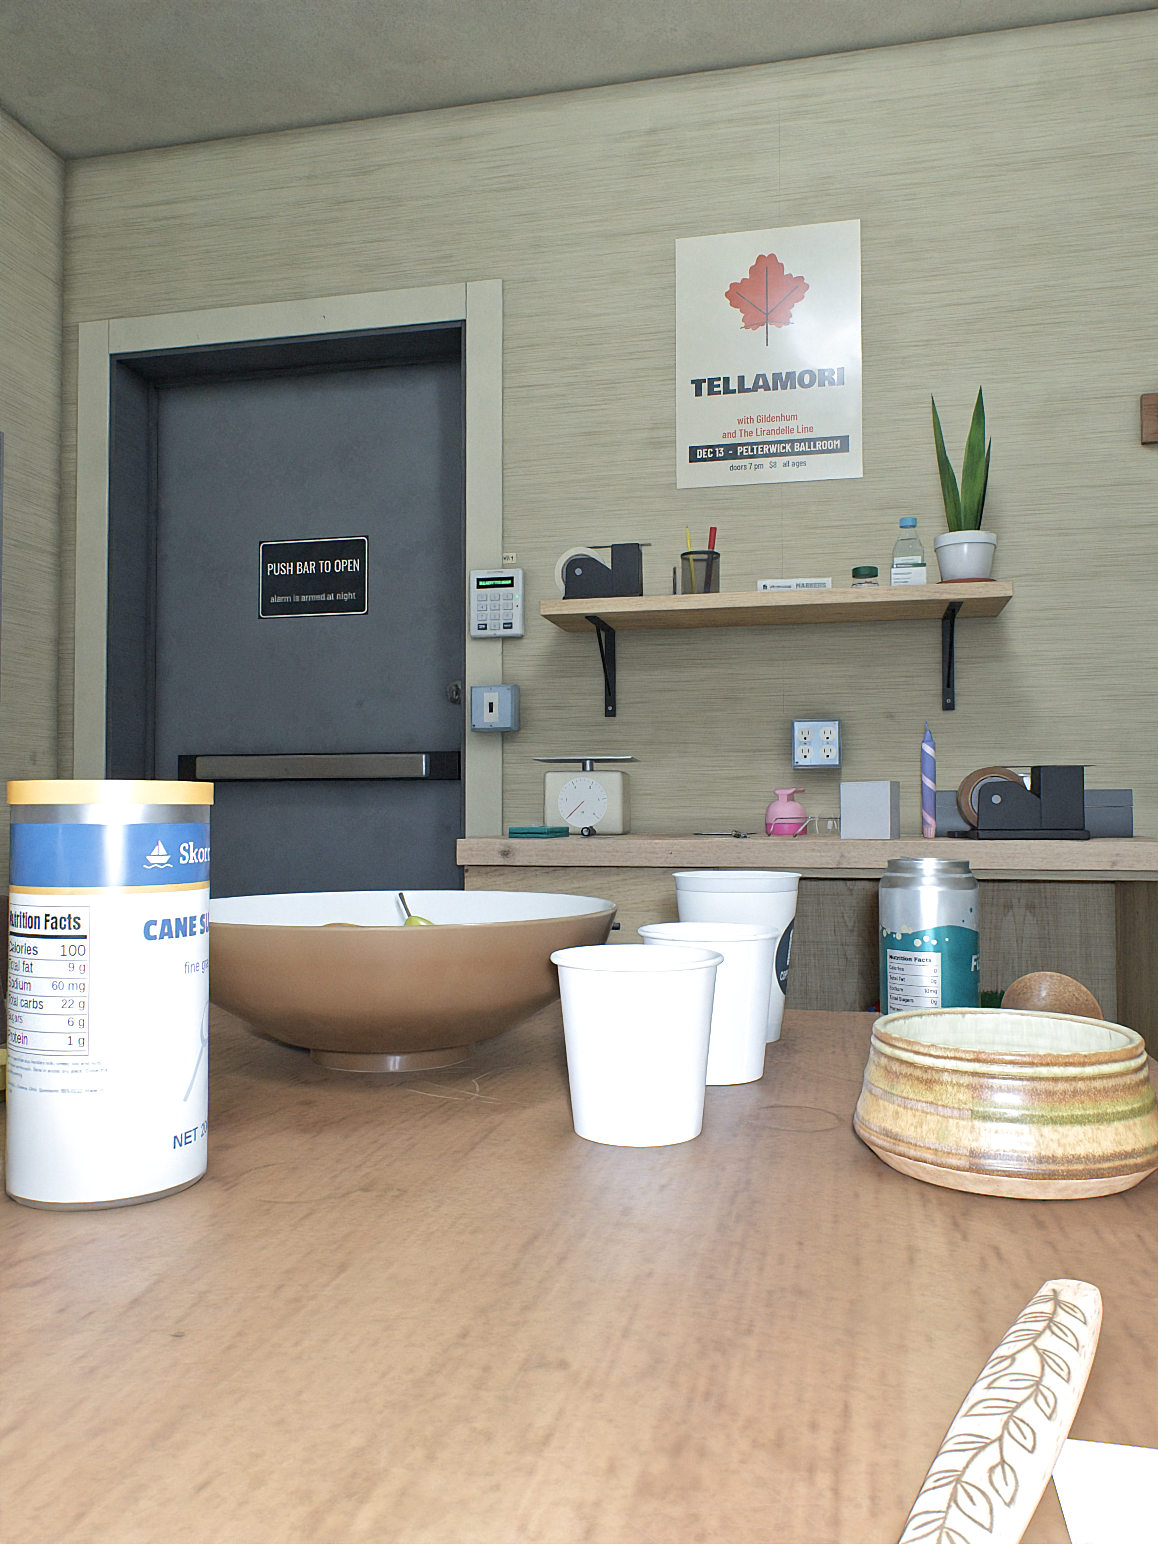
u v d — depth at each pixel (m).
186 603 3.054
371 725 2.932
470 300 2.716
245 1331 0.353
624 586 2.433
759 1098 0.640
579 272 2.669
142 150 2.925
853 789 1.985
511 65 2.595
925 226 2.504
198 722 3.037
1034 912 2.386
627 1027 0.544
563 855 2.000
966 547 2.292
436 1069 0.714
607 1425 0.299
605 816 2.351
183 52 2.549
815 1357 0.336
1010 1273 0.397
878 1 2.392
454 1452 0.286
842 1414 0.304
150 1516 0.261
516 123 2.713
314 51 2.547
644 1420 0.301
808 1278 0.393
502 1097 0.643
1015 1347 0.308
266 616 3.003
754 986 0.673
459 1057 0.731
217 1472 0.278
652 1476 0.276
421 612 2.912
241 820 3.002
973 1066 0.477
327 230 2.809
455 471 2.904
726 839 1.977
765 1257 0.412
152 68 2.604
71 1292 0.382
